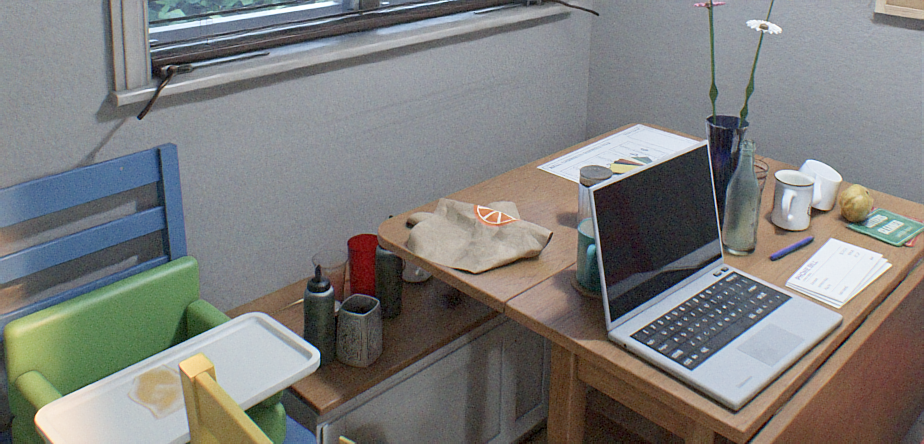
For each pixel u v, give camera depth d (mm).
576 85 2640
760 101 2284
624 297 1302
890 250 1589
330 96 1944
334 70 1940
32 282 1521
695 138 2142
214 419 945
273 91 1829
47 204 1474
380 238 1585
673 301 1363
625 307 1302
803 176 1686
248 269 1856
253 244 1855
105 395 1284
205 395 950
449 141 2259
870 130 2091
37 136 1486
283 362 1377
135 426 1221
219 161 1760
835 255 1551
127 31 1556
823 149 2180
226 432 925
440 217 1600
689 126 2446
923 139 2008
